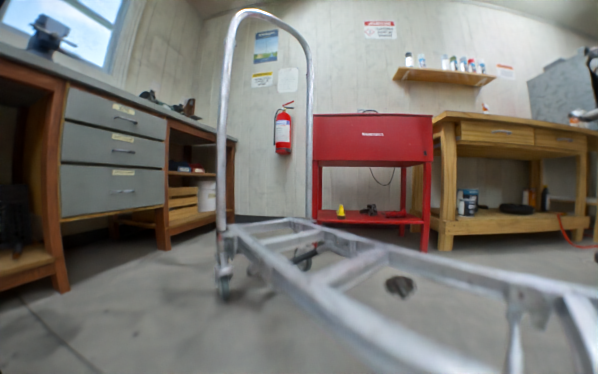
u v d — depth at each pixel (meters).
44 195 0.415
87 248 0.841
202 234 1.380
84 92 0.499
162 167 0.941
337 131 1.044
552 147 0.871
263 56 1.758
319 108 1.698
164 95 1.525
